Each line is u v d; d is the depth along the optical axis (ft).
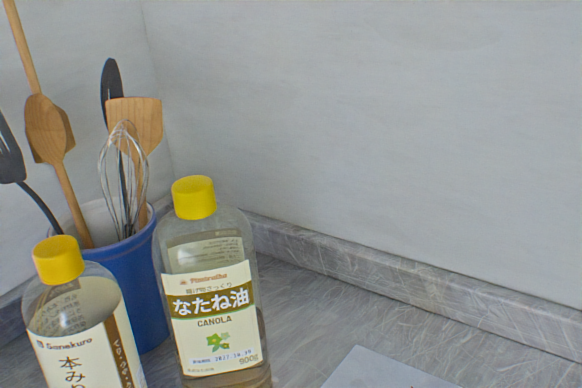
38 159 2.283
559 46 1.775
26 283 2.576
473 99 2.008
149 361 2.344
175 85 2.875
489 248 2.227
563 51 1.775
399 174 2.323
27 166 2.486
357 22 2.141
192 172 3.094
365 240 2.582
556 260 2.086
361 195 2.484
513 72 1.889
